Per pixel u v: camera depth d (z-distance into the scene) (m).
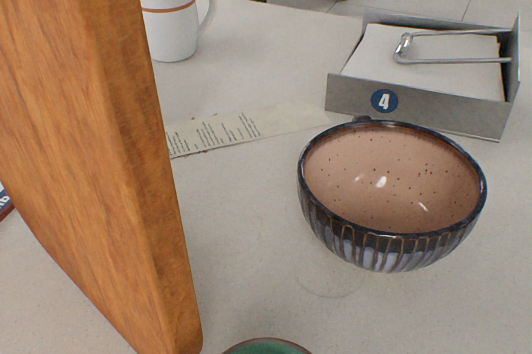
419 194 0.453
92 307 0.394
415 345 0.365
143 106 0.189
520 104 0.605
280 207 0.476
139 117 0.190
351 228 0.350
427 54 0.622
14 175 0.368
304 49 0.723
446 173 0.433
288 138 0.560
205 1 0.866
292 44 0.736
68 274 0.408
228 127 0.575
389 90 0.553
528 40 2.382
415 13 2.642
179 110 0.607
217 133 0.567
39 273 0.420
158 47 0.678
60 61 0.187
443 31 0.627
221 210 0.474
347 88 0.571
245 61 0.699
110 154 0.196
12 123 0.292
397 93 0.553
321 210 0.363
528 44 2.350
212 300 0.397
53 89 0.208
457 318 0.381
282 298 0.398
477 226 0.453
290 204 0.479
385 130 0.450
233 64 0.692
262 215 0.468
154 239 0.228
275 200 0.484
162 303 0.255
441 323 0.378
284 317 0.384
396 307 0.389
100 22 0.161
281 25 0.787
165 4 0.640
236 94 0.632
